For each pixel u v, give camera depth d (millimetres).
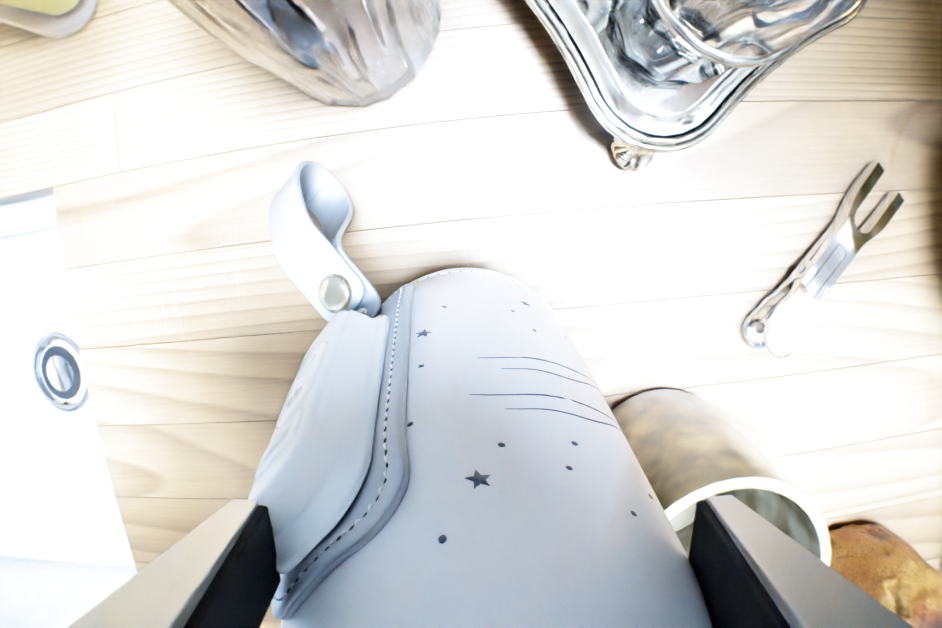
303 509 95
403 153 248
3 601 525
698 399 252
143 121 248
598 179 247
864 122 236
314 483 93
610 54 199
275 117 247
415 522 85
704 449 194
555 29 202
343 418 105
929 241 245
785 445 268
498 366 129
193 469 281
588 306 258
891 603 213
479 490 89
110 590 552
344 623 78
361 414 108
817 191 244
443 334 141
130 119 248
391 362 128
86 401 562
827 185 243
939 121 234
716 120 206
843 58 231
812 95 235
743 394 263
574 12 198
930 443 265
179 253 260
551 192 249
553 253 254
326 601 84
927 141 236
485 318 155
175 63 243
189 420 276
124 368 272
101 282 264
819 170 242
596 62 202
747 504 237
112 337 269
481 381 121
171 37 240
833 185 243
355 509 91
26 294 542
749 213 247
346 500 91
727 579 79
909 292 251
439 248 255
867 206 244
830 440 266
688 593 83
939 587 214
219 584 73
